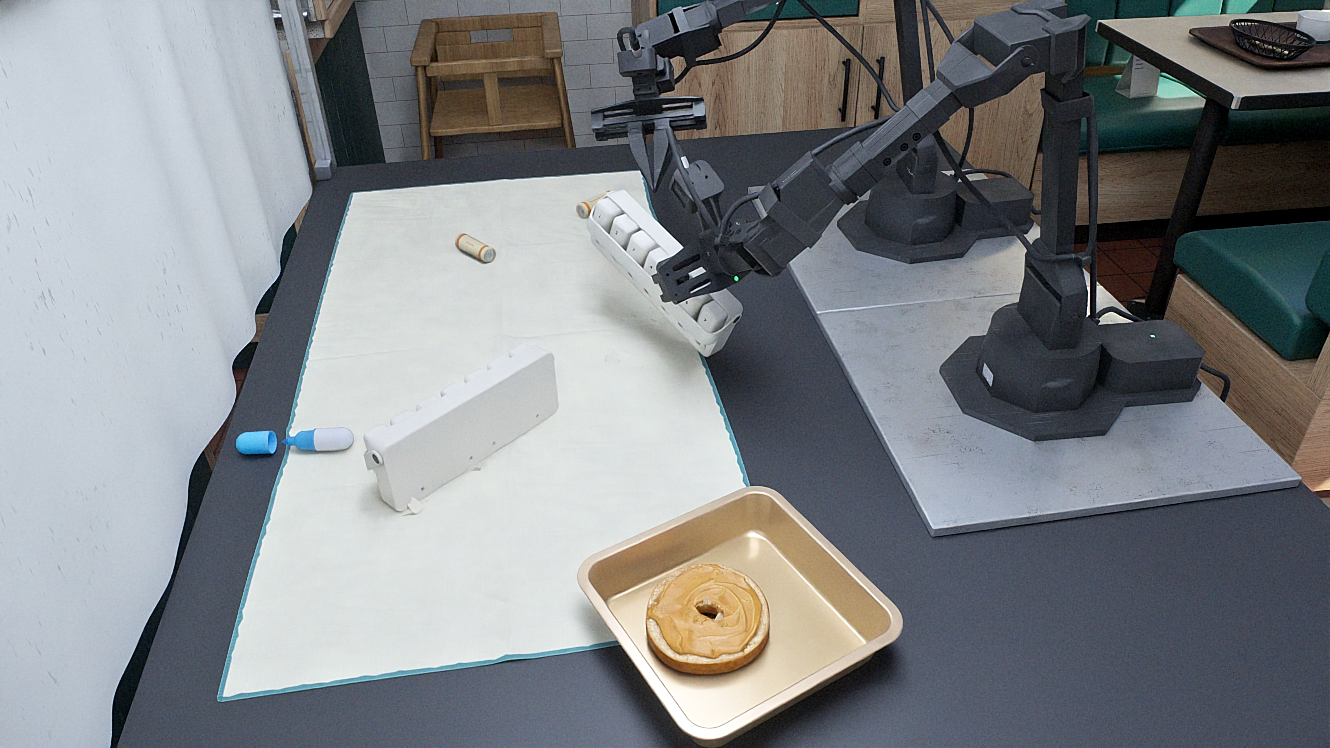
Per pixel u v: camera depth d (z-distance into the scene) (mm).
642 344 1260
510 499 1012
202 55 1211
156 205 1000
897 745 770
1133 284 2856
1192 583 904
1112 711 792
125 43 983
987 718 789
